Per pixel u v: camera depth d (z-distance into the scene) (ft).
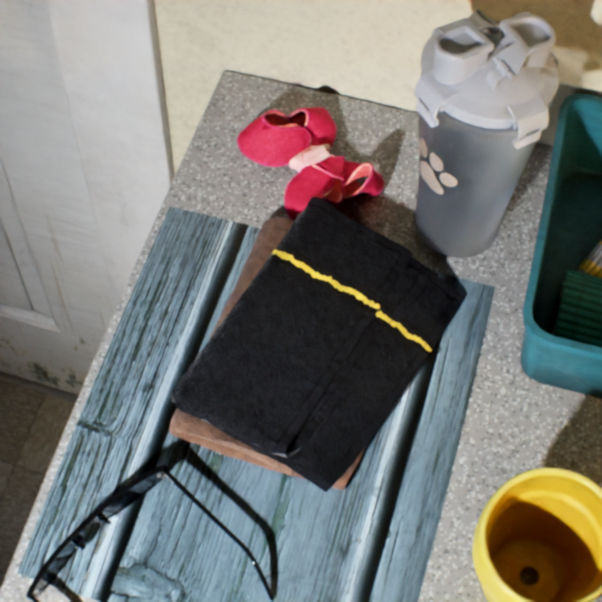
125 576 2.510
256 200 3.105
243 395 2.657
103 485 2.635
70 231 4.526
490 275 2.978
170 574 2.515
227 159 3.184
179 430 2.663
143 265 2.984
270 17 3.136
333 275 2.846
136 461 2.671
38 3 3.354
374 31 3.064
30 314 5.414
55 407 6.033
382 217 3.077
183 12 3.218
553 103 3.086
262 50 3.268
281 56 3.267
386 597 2.490
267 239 2.947
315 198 2.930
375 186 3.056
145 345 2.847
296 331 2.755
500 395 2.781
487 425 2.735
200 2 3.161
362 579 2.514
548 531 2.492
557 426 2.733
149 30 3.246
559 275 2.969
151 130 3.673
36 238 4.663
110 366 2.813
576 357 2.585
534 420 2.743
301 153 3.101
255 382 2.678
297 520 2.594
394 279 2.853
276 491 2.634
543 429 2.729
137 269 2.977
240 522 2.590
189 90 3.529
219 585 2.503
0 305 5.439
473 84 2.432
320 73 3.283
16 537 5.610
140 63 3.388
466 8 2.881
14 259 4.923
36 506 2.603
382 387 2.731
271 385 2.674
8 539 5.602
